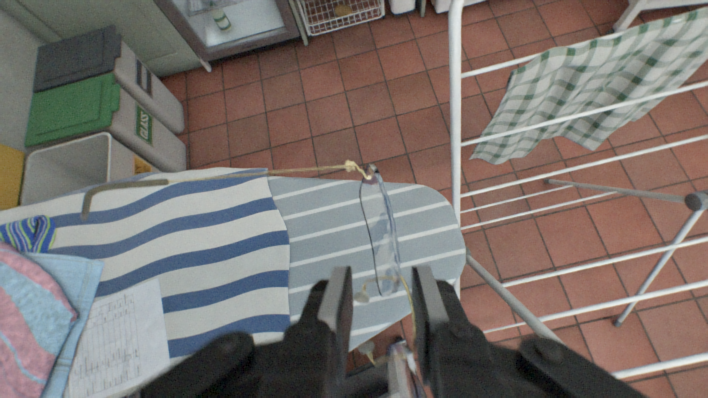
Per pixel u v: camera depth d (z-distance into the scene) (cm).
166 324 44.4
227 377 7.4
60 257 49.2
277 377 6.4
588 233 124.8
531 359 7.3
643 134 134.3
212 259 46.6
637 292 98.8
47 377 43.0
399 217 45.2
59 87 119.4
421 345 9.8
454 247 43.0
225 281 45.3
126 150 118.0
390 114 152.1
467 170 138.8
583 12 156.7
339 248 44.9
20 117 121.2
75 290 47.3
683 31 46.9
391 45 164.9
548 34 155.2
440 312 9.3
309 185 48.5
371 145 148.2
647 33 46.1
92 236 50.2
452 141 52.9
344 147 149.6
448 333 8.3
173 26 144.6
